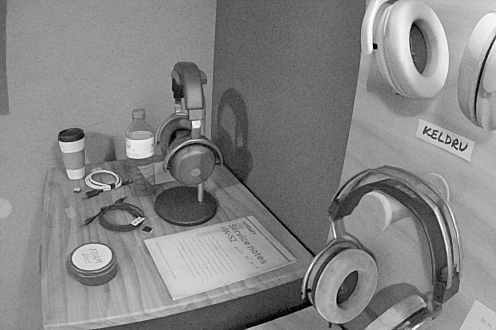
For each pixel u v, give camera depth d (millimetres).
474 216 268
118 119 841
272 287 533
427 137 315
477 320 254
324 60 495
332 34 469
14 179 770
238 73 764
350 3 423
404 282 357
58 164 814
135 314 423
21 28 641
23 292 894
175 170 561
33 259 873
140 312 426
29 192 802
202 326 504
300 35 539
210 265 524
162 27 795
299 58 551
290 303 575
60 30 690
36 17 648
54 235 553
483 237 257
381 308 394
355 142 417
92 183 738
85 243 501
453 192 291
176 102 670
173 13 792
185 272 504
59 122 775
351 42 437
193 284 481
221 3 798
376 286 402
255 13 658
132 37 774
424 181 274
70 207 641
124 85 814
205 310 491
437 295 240
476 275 263
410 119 333
